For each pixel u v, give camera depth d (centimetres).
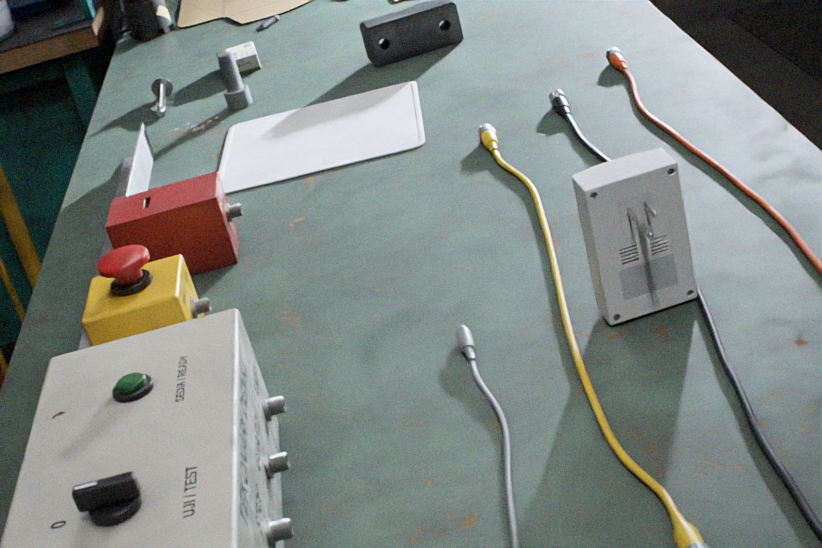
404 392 86.6
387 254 106.0
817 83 332.8
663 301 87.3
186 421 71.5
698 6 410.3
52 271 120.0
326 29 170.7
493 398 82.7
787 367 78.5
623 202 83.5
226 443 68.5
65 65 213.5
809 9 382.7
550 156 115.7
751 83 343.3
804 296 85.1
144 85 168.3
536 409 81.1
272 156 132.2
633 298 86.7
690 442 74.3
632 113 120.0
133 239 109.3
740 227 95.6
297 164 128.5
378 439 82.4
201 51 176.3
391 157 124.6
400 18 148.8
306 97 147.3
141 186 130.1
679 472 72.1
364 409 86.0
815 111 317.6
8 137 222.4
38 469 70.6
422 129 128.7
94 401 76.0
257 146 136.0
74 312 110.7
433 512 74.4
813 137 304.8
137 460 69.1
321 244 110.8
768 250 91.6
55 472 69.9
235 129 142.7
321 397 88.6
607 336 86.7
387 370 89.7
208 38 181.6
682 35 135.8
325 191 121.1
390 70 148.6
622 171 83.8
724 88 120.1
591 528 69.8
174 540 61.8
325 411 86.9
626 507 70.6
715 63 126.3
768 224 95.0
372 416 85.0
